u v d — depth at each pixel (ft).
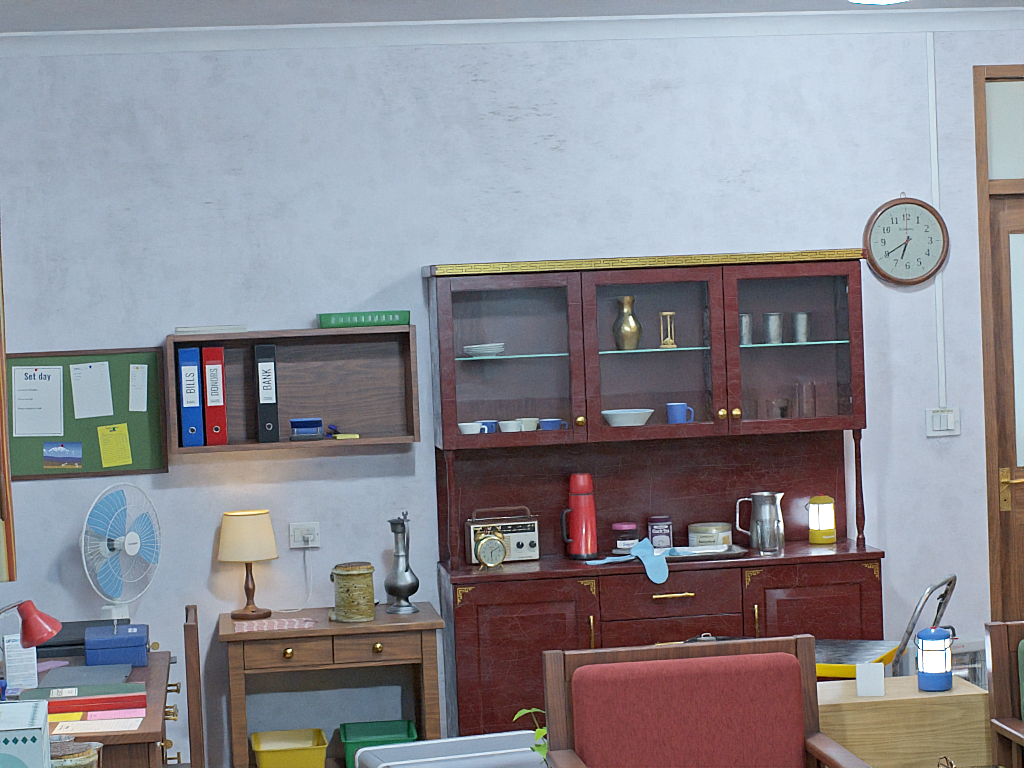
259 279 25.719
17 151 25.307
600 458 26.229
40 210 25.365
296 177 25.732
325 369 25.827
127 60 25.431
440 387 25.008
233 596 25.814
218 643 25.811
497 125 26.014
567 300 25.106
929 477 26.855
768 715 18.980
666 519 25.989
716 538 25.886
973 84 26.734
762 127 26.428
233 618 25.252
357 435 25.235
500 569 25.033
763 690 18.985
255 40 25.532
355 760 22.541
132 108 25.458
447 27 25.730
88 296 25.472
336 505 25.931
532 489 26.136
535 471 26.133
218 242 25.642
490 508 25.669
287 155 25.709
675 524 26.376
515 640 24.763
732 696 18.948
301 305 25.793
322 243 25.799
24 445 25.400
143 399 25.555
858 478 25.727
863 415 25.592
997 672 19.614
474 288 24.951
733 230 26.427
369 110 25.813
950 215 26.769
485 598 24.698
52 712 19.227
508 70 26.007
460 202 25.991
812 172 26.527
